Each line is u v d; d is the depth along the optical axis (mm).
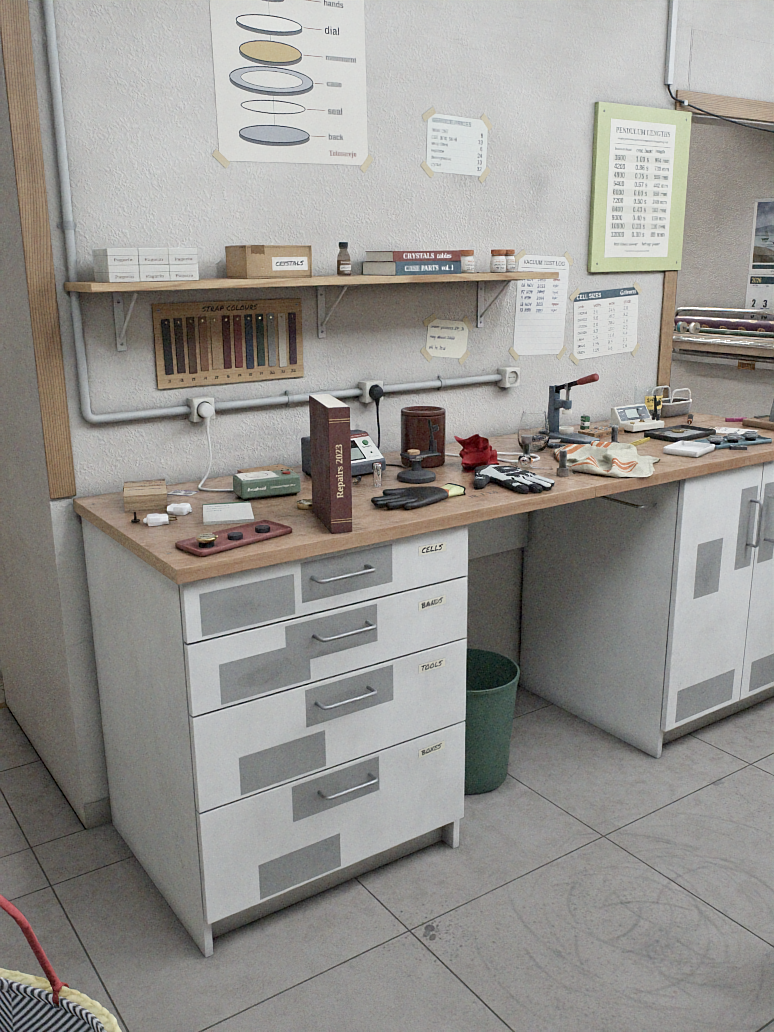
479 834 2373
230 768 1869
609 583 2765
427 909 2102
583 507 2804
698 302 4386
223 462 2404
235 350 2345
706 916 2069
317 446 1951
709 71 3082
